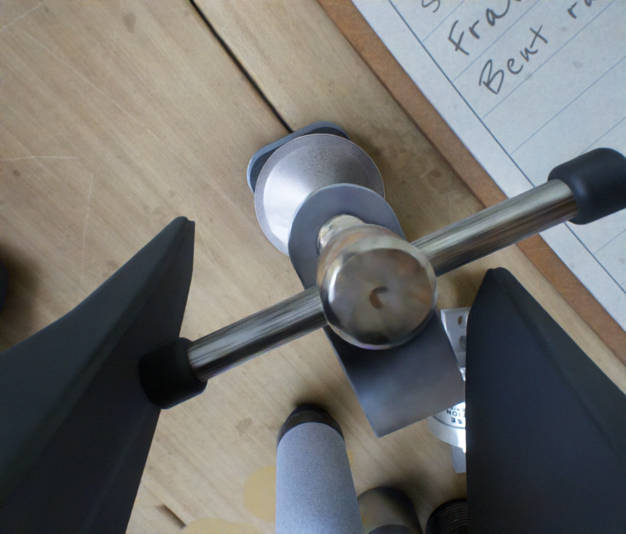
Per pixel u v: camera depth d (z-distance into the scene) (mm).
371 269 53
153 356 59
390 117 180
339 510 147
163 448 209
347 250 53
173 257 69
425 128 178
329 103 178
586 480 55
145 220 185
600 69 175
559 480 59
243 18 169
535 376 65
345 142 148
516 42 171
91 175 180
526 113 177
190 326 196
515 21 169
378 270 53
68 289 190
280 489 164
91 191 181
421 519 224
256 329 58
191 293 193
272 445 212
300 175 148
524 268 197
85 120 175
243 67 175
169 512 218
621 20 171
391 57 171
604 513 53
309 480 157
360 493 220
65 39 169
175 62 172
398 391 96
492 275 81
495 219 56
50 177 179
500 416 73
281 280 193
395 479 219
